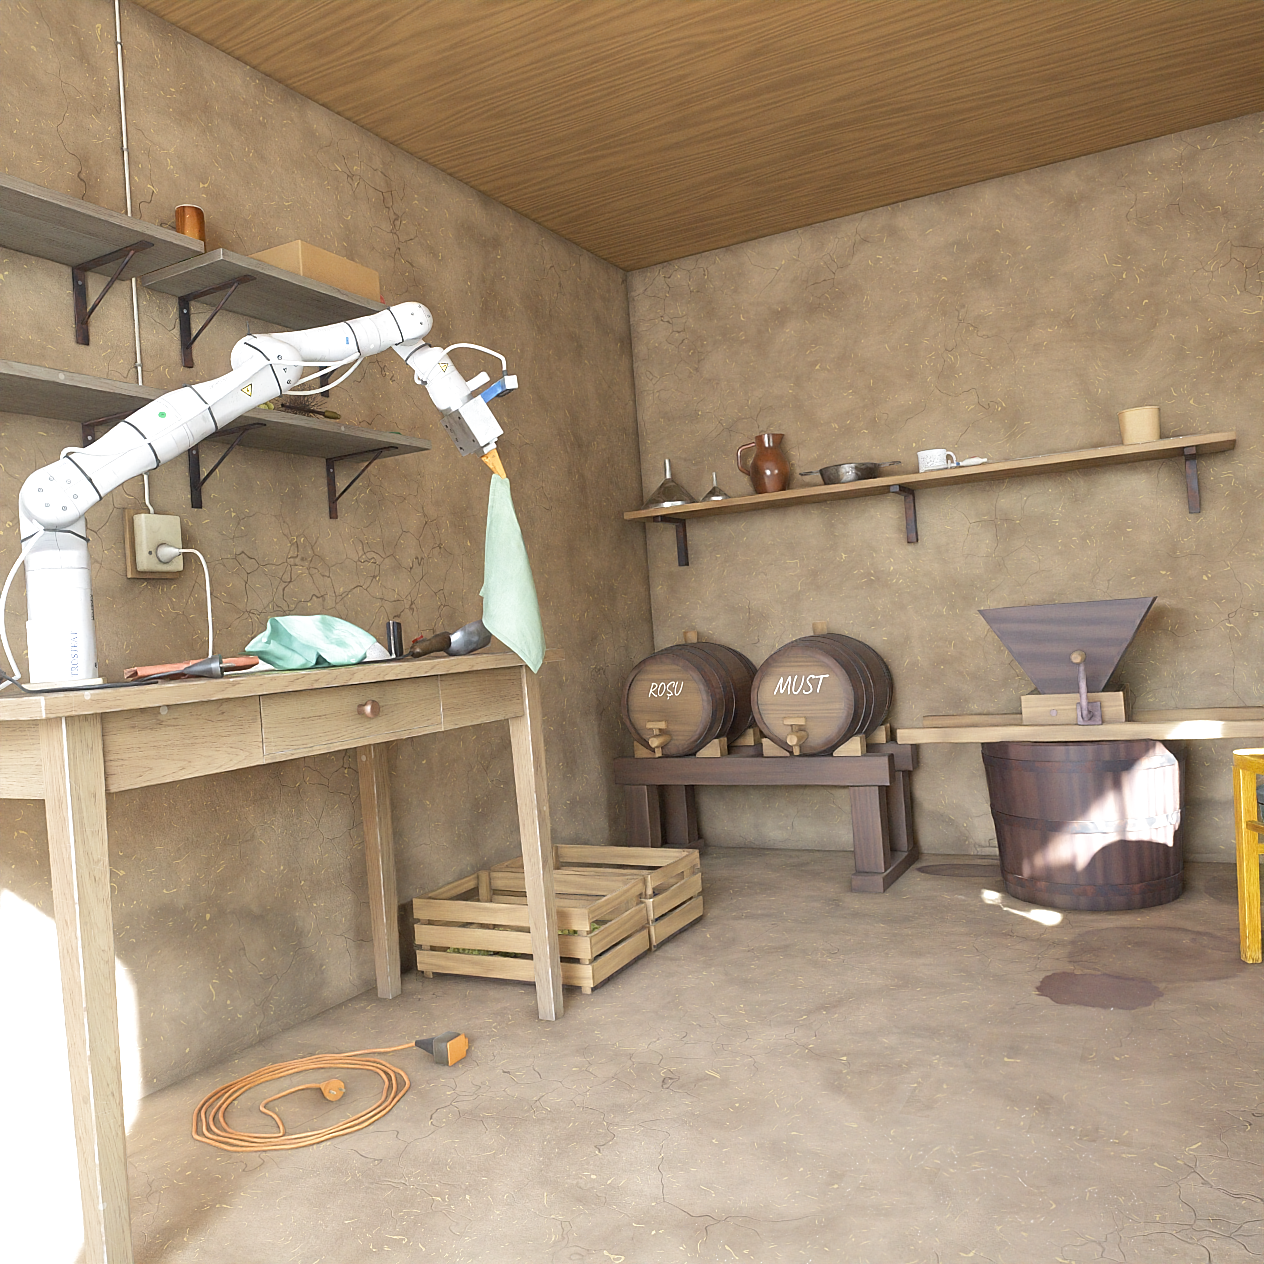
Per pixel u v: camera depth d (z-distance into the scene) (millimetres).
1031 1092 1755
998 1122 1662
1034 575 3361
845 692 3101
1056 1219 1386
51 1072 1847
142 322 2124
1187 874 3024
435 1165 1661
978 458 3229
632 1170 1601
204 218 2175
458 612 2971
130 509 2055
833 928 2773
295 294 2243
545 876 2264
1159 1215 1375
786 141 3017
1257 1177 1444
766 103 2784
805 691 3181
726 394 3848
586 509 3641
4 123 1892
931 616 3519
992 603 3425
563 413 3551
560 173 3119
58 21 1998
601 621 3678
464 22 2315
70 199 1736
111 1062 1353
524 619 2070
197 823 2156
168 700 1424
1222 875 2984
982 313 3414
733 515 3849
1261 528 3058
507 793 3118
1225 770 3118
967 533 3456
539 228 3498
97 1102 1332
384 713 1871
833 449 3663
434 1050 2062
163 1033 2051
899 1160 1570
